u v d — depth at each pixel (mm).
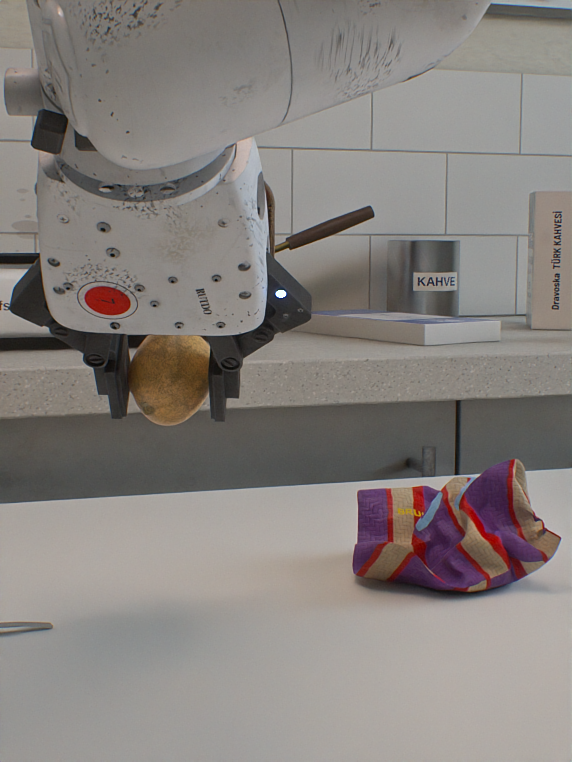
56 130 479
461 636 665
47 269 569
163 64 370
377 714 558
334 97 413
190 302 579
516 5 1587
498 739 531
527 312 1474
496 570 740
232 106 388
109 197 514
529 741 529
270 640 657
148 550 839
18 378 1007
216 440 1108
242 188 534
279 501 992
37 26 468
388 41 402
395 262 1508
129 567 797
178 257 555
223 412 653
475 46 1590
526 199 1630
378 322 1265
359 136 1548
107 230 541
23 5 1411
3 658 627
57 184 529
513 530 762
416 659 629
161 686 590
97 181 520
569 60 1634
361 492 810
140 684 592
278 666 618
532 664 623
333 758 511
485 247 1619
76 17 373
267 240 591
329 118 1533
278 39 383
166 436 1093
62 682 594
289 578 774
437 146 1582
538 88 1618
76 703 568
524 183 1626
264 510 960
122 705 566
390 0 395
